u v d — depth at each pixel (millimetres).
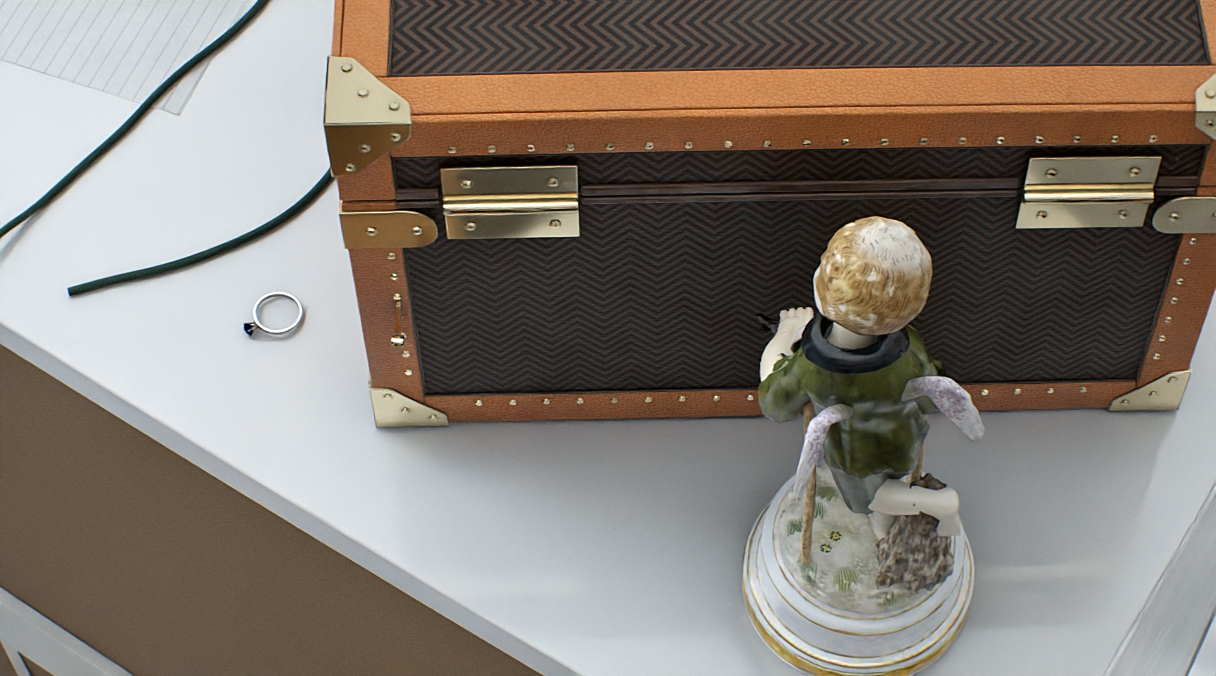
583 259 863
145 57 1048
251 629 1117
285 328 977
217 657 1183
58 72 1044
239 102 1035
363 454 948
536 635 908
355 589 995
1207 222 848
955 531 835
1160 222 848
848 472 814
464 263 864
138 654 1264
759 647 905
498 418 950
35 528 1201
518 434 952
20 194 1011
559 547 927
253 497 958
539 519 933
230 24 1057
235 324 978
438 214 839
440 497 938
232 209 1007
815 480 833
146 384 964
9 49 1051
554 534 930
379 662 1047
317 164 1018
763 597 899
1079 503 935
